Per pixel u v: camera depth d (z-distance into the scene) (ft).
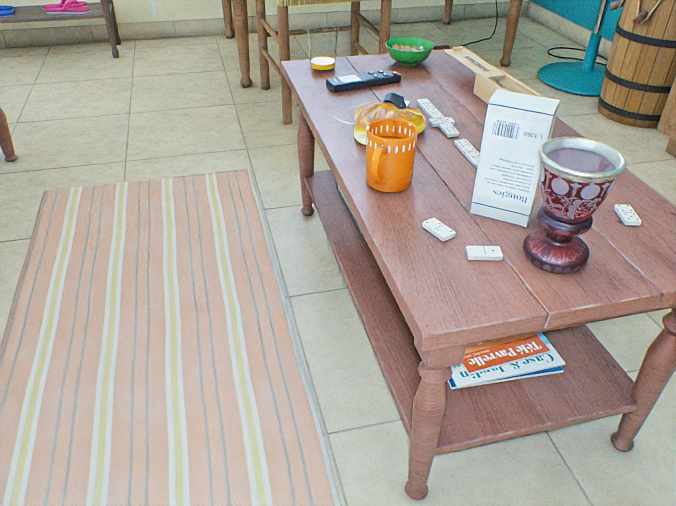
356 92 4.309
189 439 3.539
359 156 3.498
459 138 3.709
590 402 3.276
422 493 3.218
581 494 3.291
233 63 8.940
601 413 3.227
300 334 4.283
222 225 5.387
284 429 3.604
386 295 3.990
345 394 3.842
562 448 3.531
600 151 2.494
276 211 5.609
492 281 2.567
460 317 2.379
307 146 5.092
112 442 3.516
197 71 8.644
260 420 3.655
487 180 2.866
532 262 2.645
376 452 3.494
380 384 3.913
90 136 6.867
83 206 5.621
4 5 9.093
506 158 2.760
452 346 2.497
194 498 3.234
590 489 3.317
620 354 4.157
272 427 3.615
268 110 7.530
